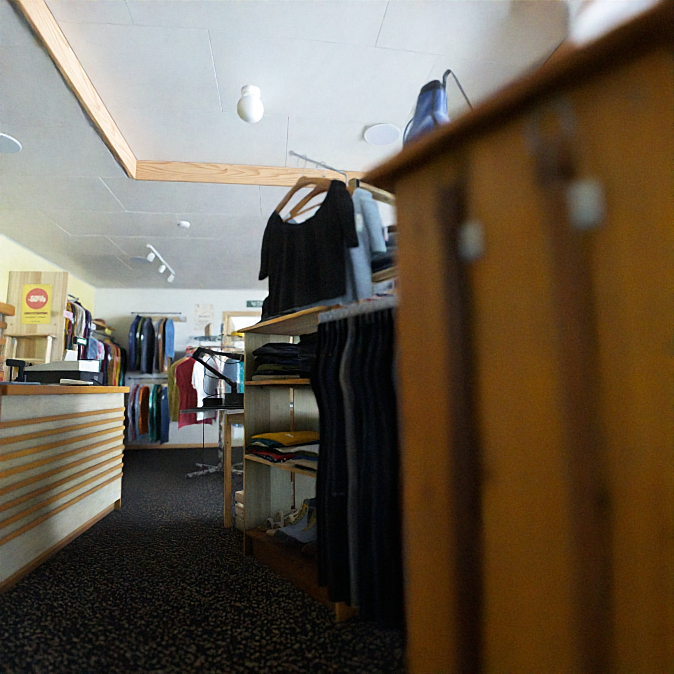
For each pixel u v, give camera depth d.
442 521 0.501
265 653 1.302
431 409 0.528
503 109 0.452
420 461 0.536
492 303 0.469
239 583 1.800
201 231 4.107
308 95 2.411
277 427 2.308
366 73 2.241
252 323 10.032
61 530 2.108
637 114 0.360
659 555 0.325
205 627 1.452
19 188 3.084
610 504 0.358
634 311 0.355
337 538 1.307
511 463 0.437
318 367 1.410
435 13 1.861
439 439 0.514
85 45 1.970
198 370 3.952
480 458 0.467
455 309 0.498
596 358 0.377
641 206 0.354
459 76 2.270
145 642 1.353
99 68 2.128
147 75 2.199
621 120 0.370
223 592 1.717
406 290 0.577
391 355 1.141
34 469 1.877
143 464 4.752
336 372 1.335
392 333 1.173
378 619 1.124
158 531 2.479
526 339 0.433
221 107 2.494
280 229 1.620
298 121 2.655
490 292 0.471
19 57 1.836
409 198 0.583
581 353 0.380
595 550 0.357
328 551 1.324
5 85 2.007
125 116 2.536
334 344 1.371
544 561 0.400
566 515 0.388
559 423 0.400
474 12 1.853
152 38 1.955
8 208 3.419
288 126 2.705
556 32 1.957
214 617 1.520
